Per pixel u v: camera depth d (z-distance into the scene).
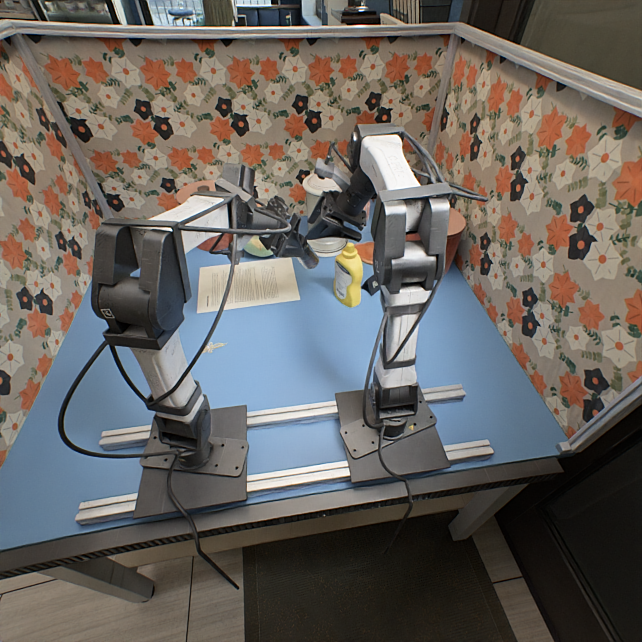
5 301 0.782
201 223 0.551
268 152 1.208
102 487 0.705
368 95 1.131
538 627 1.182
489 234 0.991
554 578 1.132
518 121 0.834
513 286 0.911
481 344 0.962
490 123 0.937
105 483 0.710
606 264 0.649
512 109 0.851
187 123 1.110
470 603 1.209
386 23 1.338
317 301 1.070
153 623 1.176
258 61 1.026
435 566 1.275
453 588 1.235
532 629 1.178
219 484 0.675
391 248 0.498
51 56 0.961
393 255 0.503
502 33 1.052
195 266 1.178
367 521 1.162
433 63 1.098
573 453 0.763
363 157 0.609
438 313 1.040
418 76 1.116
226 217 0.611
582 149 0.675
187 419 0.594
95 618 1.187
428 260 0.517
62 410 0.491
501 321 0.978
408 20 1.262
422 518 1.378
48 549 0.640
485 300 1.045
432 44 1.064
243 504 0.685
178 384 0.530
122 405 0.827
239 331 0.986
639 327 0.603
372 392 0.696
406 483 0.666
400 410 0.698
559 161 0.729
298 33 0.984
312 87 1.092
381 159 0.560
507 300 0.942
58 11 3.617
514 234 0.887
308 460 0.744
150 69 1.004
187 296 0.500
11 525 0.664
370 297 1.084
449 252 1.066
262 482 0.689
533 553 1.214
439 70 1.114
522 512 1.240
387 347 0.615
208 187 1.155
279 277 1.143
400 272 0.517
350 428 0.744
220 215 0.594
